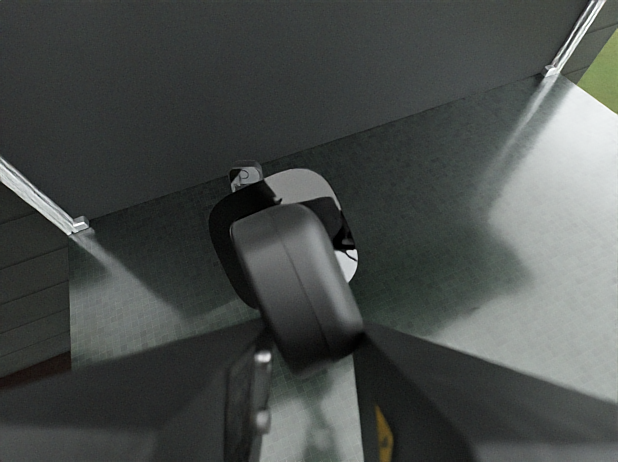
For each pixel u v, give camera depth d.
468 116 0.730
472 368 0.054
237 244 0.084
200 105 0.534
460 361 0.058
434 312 0.510
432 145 0.690
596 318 0.494
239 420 0.061
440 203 0.614
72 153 0.518
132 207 0.645
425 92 0.702
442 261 0.554
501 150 0.674
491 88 0.773
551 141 0.680
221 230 0.219
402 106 0.709
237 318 0.521
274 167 0.680
